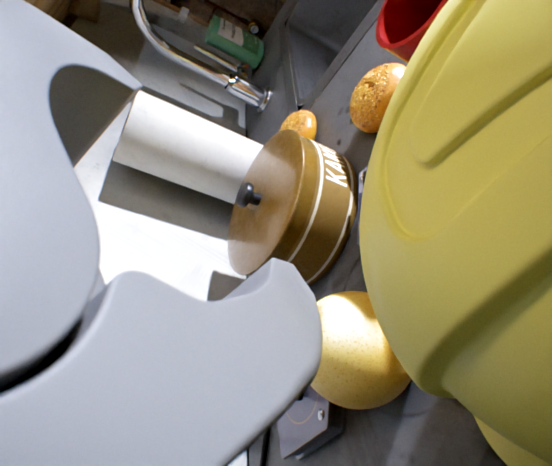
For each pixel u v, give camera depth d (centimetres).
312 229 39.3
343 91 52.2
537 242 7.7
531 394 9.4
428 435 26.5
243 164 58.2
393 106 13.7
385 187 13.4
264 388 5.2
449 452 24.7
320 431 33.1
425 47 12.5
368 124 40.7
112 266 50.5
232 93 75.5
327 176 40.5
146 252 54.3
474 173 9.5
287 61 74.5
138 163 54.9
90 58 8.6
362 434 31.7
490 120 9.2
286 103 68.8
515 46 8.5
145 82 76.4
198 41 99.9
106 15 83.2
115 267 50.6
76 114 9.1
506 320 9.4
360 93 41.0
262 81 85.0
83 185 55.3
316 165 40.3
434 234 10.3
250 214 46.3
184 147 54.6
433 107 10.8
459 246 9.5
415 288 11.2
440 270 10.1
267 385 5.3
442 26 11.7
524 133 8.3
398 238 11.8
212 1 222.6
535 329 8.7
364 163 43.0
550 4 7.9
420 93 12.4
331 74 56.5
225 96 88.5
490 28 9.3
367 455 30.5
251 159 58.9
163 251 55.8
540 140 7.9
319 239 39.9
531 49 8.1
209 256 59.5
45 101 5.6
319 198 39.3
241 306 6.1
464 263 9.4
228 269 59.9
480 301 9.1
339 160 43.3
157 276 53.0
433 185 10.8
